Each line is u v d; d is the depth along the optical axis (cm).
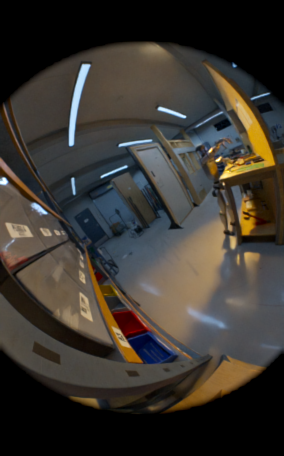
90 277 36.3
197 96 128.2
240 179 67.3
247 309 43.9
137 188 377.8
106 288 74.1
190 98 138.4
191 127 282.7
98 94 73.5
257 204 107.9
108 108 116.9
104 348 8.2
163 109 149.1
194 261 133.3
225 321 49.2
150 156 223.6
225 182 79.9
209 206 242.5
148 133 298.9
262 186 119.9
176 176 261.4
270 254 60.2
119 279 192.5
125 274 198.0
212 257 118.8
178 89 101.9
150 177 212.3
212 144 378.2
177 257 161.6
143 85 81.5
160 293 118.4
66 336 6.3
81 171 293.3
